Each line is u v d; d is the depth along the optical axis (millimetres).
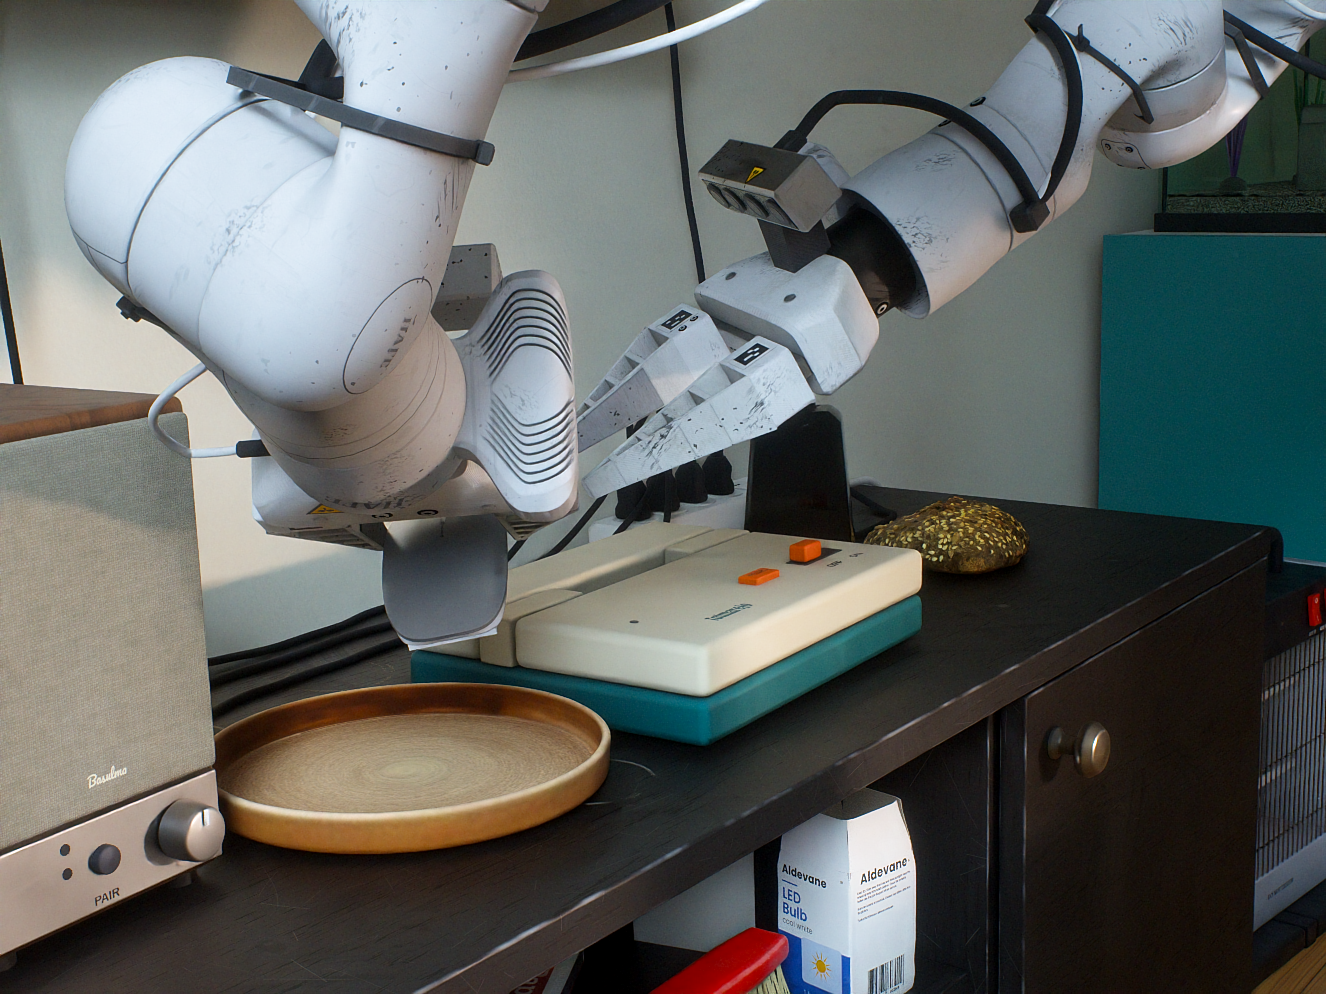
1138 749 1242
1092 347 2219
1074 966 1188
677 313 902
